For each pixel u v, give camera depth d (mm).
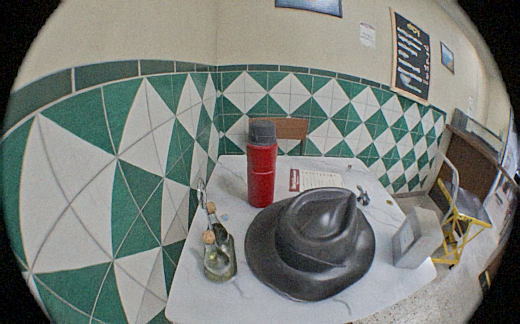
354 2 620
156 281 343
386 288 237
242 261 345
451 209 502
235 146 1261
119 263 225
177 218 544
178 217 553
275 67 963
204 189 266
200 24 556
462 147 885
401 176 1393
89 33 95
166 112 453
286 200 501
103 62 165
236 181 614
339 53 877
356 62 895
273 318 227
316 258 272
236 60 939
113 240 226
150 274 327
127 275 237
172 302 235
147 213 367
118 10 127
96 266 158
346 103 1065
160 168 443
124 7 136
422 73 805
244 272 320
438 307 336
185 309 227
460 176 933
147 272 315
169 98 458
